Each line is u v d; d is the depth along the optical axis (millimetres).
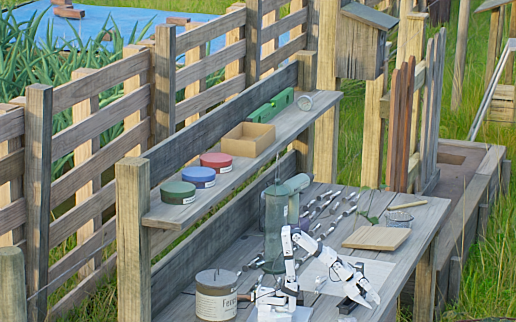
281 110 3827
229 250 3579
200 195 2983
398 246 3646
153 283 3058
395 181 4908
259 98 3716
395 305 3334
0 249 2533
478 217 5612
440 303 4819
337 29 4192
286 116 3765
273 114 3745
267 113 3680
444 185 5840
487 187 5600
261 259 3510
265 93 3768
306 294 3270
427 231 3782
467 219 5303
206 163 3156
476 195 5628
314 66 4099
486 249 5474
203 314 3056
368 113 4762
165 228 2801
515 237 5799
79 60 7338
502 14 9693
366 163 4830
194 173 3047
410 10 6099
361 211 3943
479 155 6360
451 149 6434
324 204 3970
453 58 10040
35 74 8023
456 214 5357
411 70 4900
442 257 4839
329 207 3985
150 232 2884
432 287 4158
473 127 7480
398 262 3517
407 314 4789
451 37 10477
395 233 3665
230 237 3602
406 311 4728
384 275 3414
